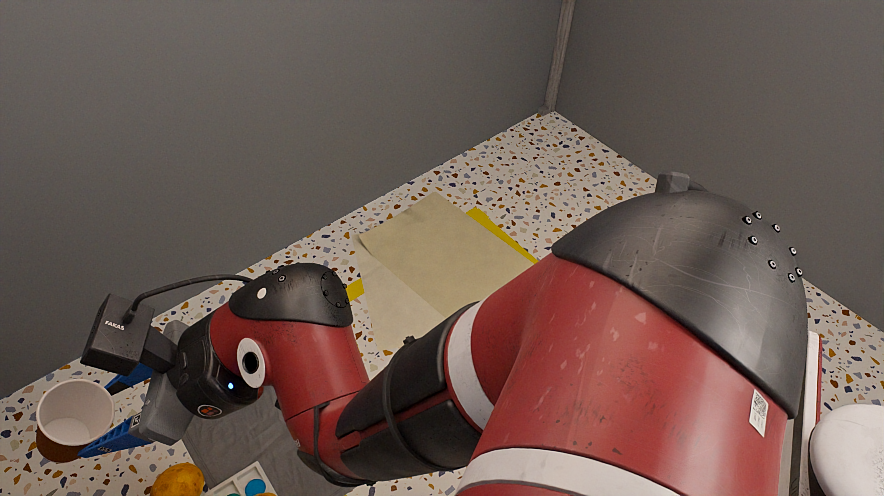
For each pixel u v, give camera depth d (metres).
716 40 1.194
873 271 1.168
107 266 1.044
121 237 1.029
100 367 0.635
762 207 1.284
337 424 0.521
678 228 0.252
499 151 1.510
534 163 1.486
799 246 1.261
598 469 0.193
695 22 1.210
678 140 1.366
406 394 0.413
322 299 0.605
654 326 0.227
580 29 1.430
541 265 0.321
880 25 0.978
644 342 0.223
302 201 1.249
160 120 0.952
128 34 0.848
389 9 1.108
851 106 1.065
